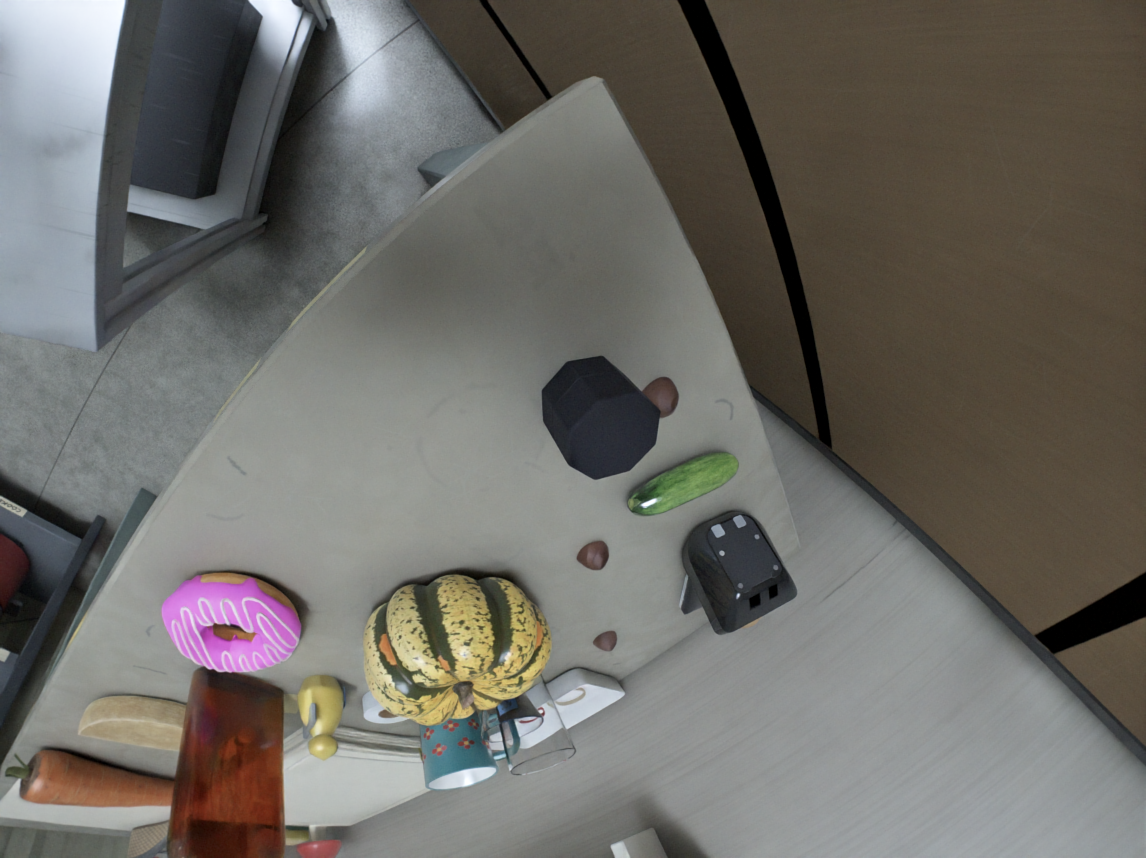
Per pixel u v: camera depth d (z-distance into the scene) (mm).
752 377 632
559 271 224
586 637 474
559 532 346
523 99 555
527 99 543
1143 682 171
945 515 348
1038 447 195
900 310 252
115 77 179
